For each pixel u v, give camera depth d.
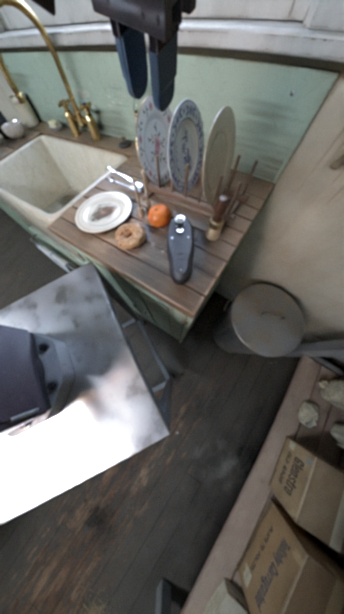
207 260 0.381
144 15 0.104
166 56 0.131
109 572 0.773
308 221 0.505
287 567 0.489
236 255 0.857
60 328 0.388
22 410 0.223
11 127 0.699
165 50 0.126
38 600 0.740
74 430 0.309
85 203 0.463
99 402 0.326
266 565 0.539
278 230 0.597
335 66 0.256
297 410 0.823
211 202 0.402
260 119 0.365
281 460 0.730
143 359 1.187
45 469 0.287
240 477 0.898
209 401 1.063
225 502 0.860
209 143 0.278
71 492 0.917
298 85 0.291
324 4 0.212
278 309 0.702
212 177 0.358
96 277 0.431
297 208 0.494
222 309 1.278
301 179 0.426
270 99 0.328
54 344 0.329
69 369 0.334
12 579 0.774
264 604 0.471
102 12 0.114
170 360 1.173
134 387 0.333
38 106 0.703
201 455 0.955
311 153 0.370
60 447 0.299
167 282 0.367
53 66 0.513
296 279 0.736
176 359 1.173
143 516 0.859
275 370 1.098
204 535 0.811
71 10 0.409
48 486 0.276
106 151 0.598
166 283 0.367
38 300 0.420
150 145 0.369
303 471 0.611
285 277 0.769
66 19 0.431
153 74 0.138
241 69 0.314
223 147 0.333
